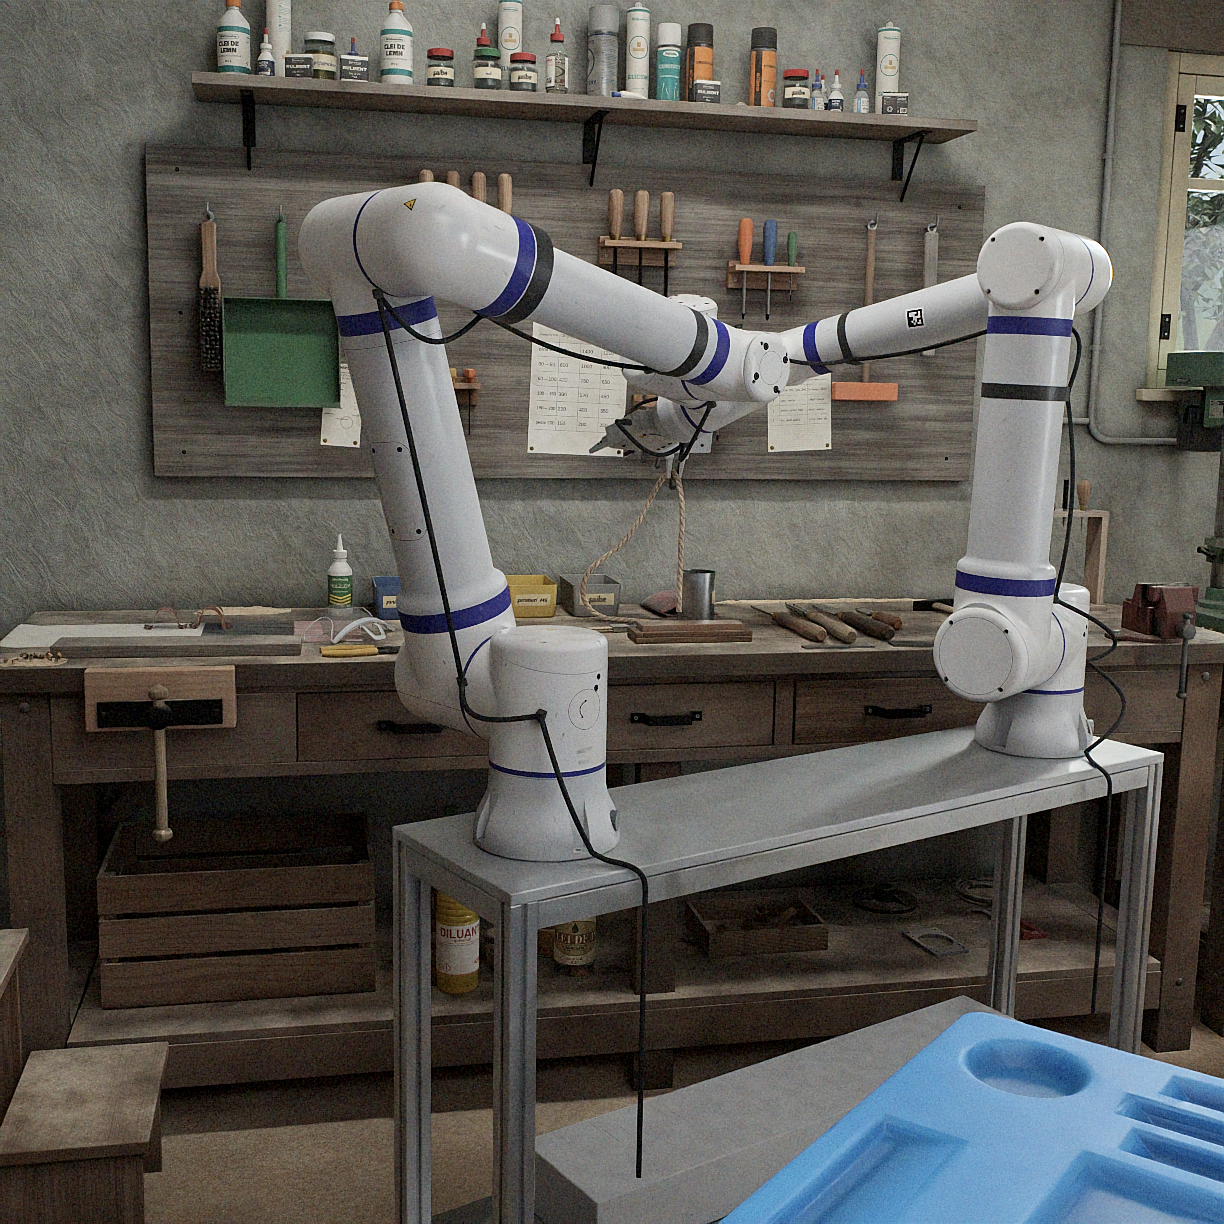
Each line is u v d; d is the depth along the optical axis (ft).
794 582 10.735
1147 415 11.136
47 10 9.091
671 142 10.046
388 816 10.356
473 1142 8.481
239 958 8.749
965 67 10.408
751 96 9.864
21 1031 8.154
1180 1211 3.678
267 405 9.534
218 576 9.848
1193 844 9.600
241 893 8.691
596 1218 6.436
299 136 9.524
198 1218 7.651
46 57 9.132
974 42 10.393
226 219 9.415
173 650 8.118
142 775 8.092
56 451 9.505
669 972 9.058
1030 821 11.464
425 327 6.052
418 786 10.368
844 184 10.251
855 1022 9.283
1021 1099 4.165
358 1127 8.626
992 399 7.399
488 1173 8.149
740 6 10.002
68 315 9.393
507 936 5.720
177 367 9.492
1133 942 8.236
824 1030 9.244
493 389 9.950
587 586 9.765
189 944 8.671
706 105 9.470
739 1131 7.065
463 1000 8.902
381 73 9.140
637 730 8.661
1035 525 7.417
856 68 10.241
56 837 8.075
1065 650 7.811
